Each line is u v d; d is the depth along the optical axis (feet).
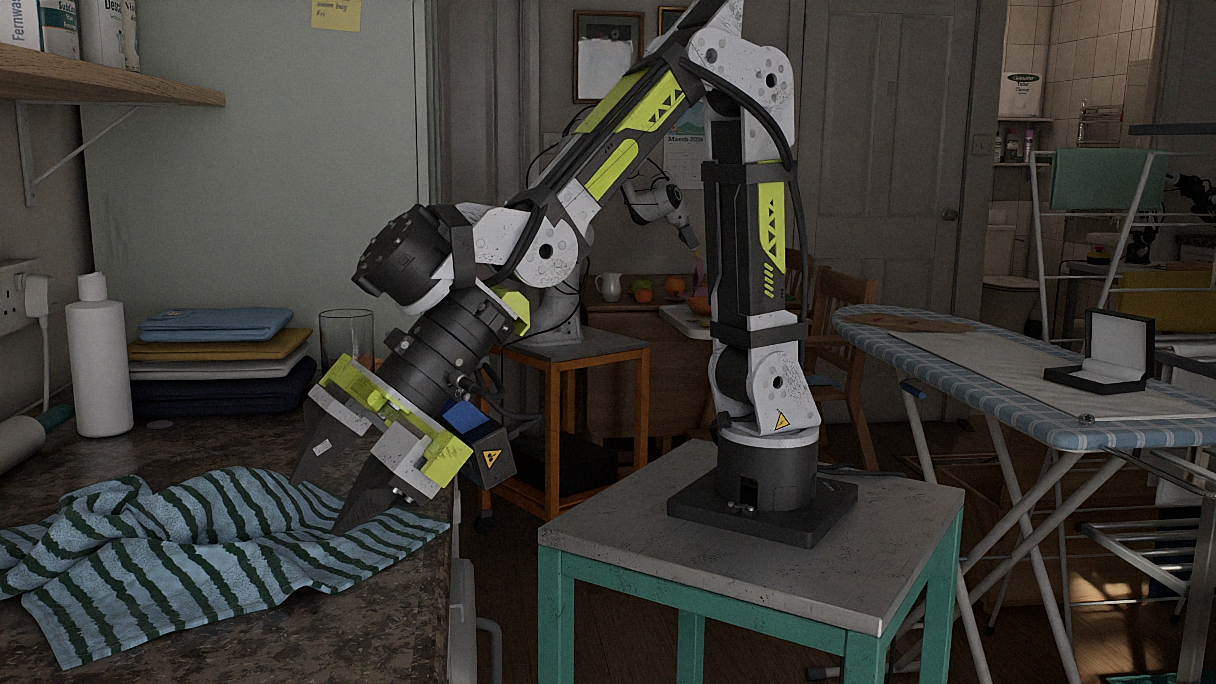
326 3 4.885
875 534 2.748
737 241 2.644
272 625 2.401
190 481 2.725
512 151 13.220
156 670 2.189
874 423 14.689
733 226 2.674
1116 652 8.018
